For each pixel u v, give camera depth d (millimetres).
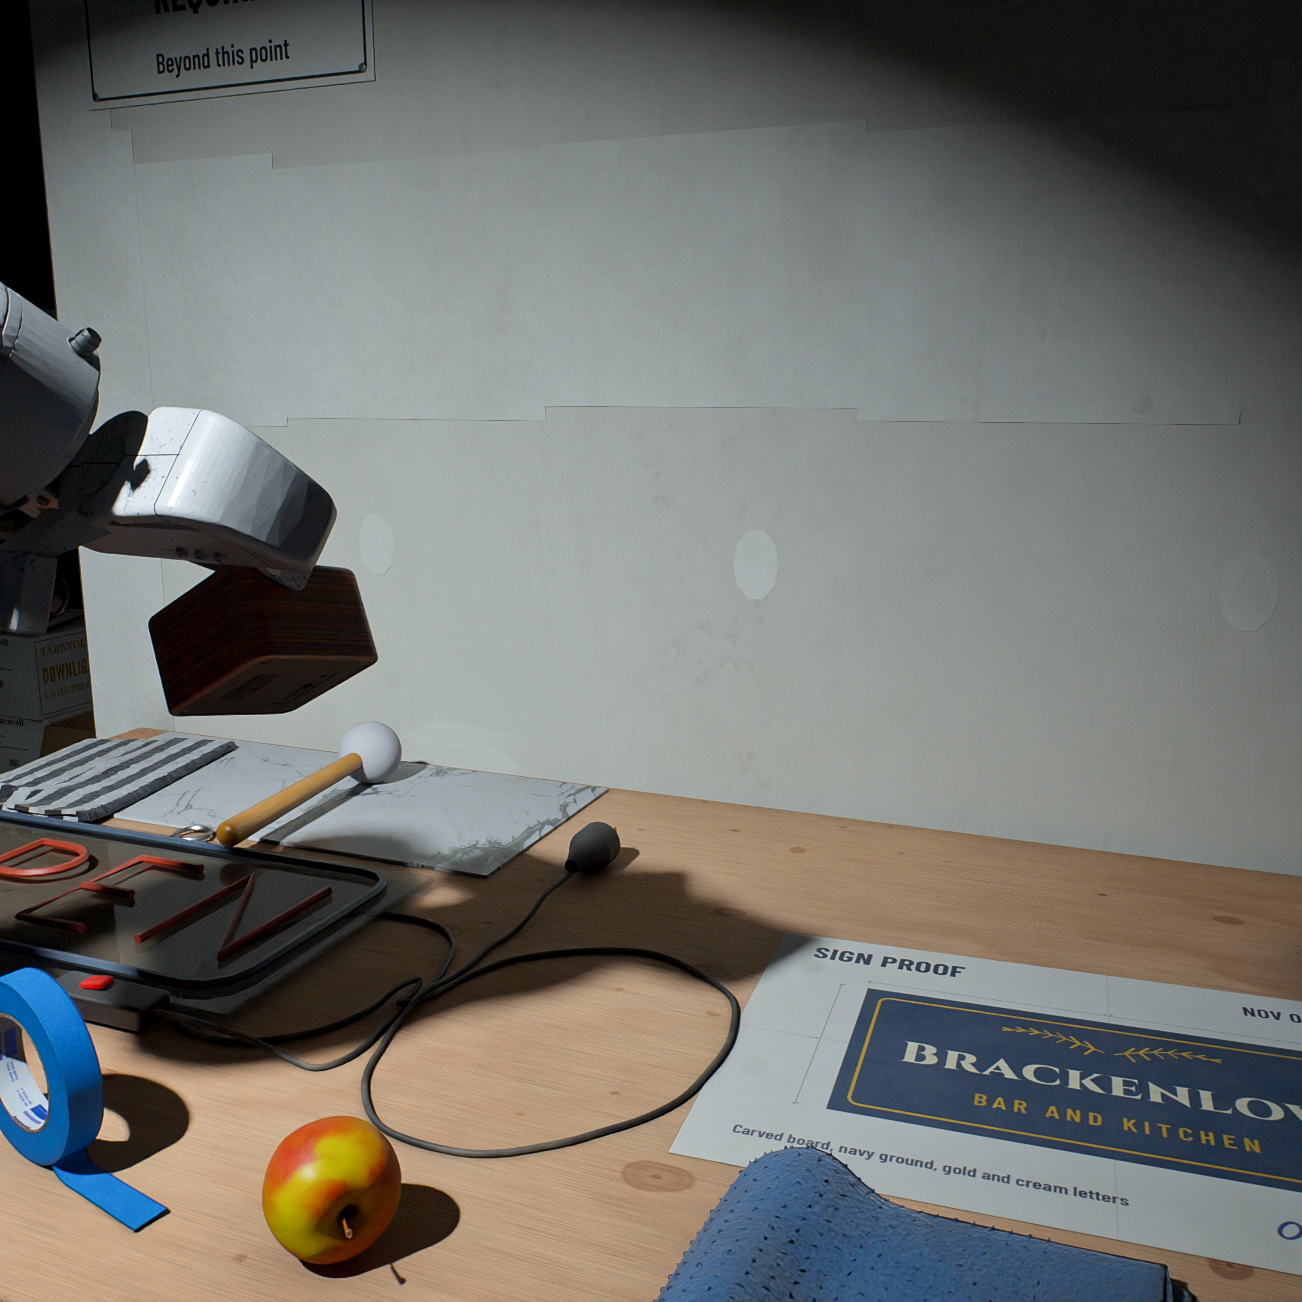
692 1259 541
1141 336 1004
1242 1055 747
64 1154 629
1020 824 1113
